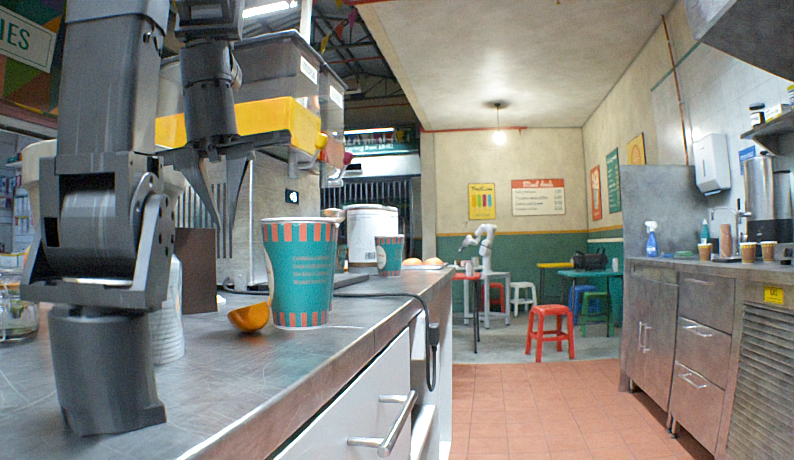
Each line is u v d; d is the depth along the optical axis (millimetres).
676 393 1768
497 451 1980
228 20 433
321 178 1192
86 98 186
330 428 347
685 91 2775
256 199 922
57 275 209
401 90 9583
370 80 9717
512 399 2738
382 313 617
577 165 6482
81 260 192
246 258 901
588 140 6145
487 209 6686
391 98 9615
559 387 2895
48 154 391
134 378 185
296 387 289
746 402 1148
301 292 489
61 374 165
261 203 944
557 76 4458
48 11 3444
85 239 188
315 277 497
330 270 521
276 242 488
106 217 191
